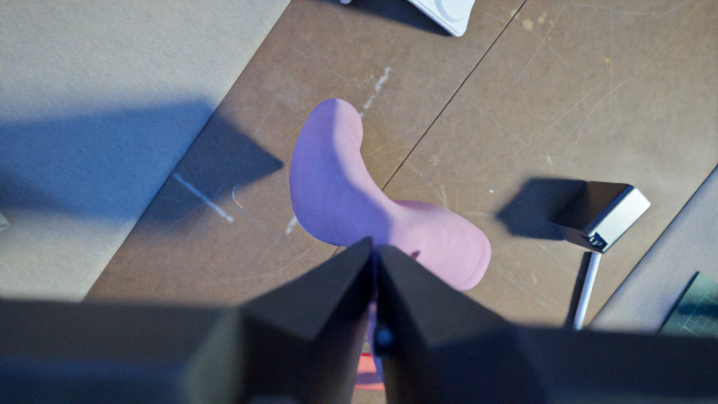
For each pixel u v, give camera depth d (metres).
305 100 0.350
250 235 0.359
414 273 0.069
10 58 0.322
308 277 0.065
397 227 0.096
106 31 0.327
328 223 0.124
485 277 0.387
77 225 0.342
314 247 0.366
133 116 0.336
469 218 0.378
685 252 0.404
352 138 0.191
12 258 0.340
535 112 0.373
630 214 0.333
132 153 0.340
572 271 0.396
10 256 0.340
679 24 0.376
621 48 0.374
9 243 0.339
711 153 0.395
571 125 0.378
